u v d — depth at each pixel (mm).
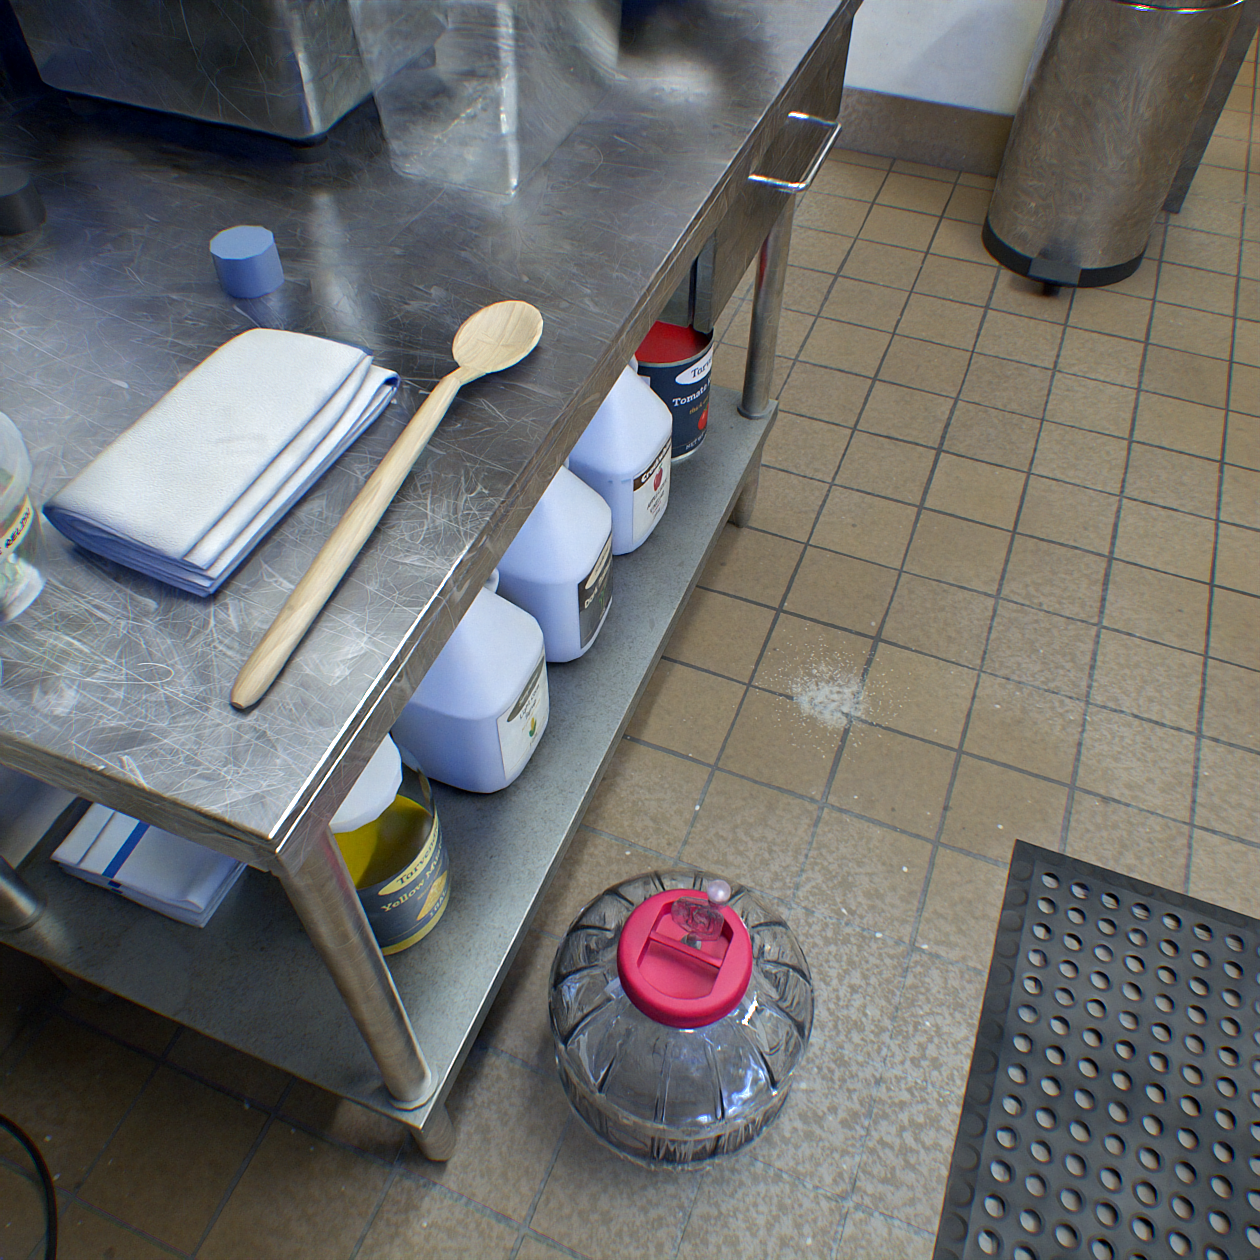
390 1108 1037
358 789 969
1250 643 1713
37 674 553
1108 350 2191
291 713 537
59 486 640
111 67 864
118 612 579
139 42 836
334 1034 1082
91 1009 1349
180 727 532
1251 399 2093
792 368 2155
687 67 988
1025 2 2339
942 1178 1227
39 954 1135
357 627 572
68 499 591
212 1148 1248
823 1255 1178
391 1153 1244
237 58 813
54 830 1293
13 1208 1209
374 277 777
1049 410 2073
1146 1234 1191
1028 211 2269
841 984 1368
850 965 1383
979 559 1828
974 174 2631
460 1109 1274
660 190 852
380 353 721
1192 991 1351
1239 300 2299
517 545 1238
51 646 564
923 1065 1305
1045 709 1634
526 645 1166
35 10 852
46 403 689
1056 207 2221
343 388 657
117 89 878
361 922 766
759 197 1059
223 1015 1094
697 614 1753
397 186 856
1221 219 2501
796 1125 1262
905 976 1374
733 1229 1194
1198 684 1663
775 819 1516
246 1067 1305
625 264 787
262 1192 1219
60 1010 1349
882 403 2087
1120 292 2318
